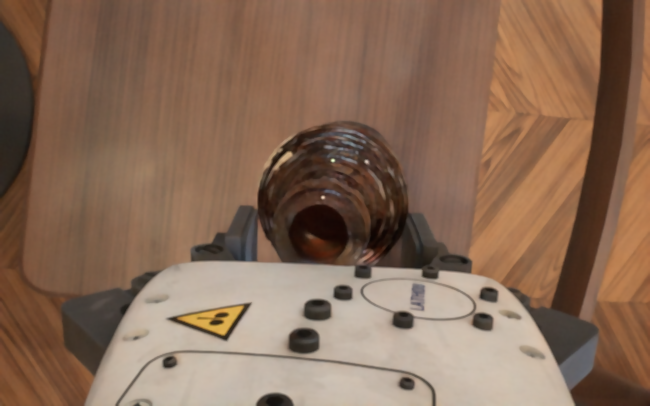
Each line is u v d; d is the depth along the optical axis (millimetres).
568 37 1049
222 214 576
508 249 1057
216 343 127
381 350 126
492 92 1042
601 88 435
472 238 1051
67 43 557
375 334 132
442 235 595
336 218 350
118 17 560
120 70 562
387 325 137
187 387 113
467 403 111
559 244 1065
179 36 565
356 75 581
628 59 408
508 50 1041
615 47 420
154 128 567
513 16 1039
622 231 1074
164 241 573
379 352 125
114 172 566
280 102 576
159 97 566
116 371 121
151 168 569
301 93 577
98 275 569
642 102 1066
